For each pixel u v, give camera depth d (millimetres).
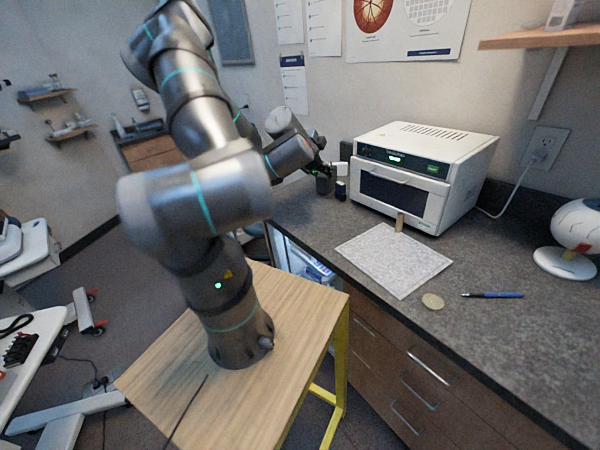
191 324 649
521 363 495
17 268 1246
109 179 2679
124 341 1636
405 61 898
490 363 501
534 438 497
